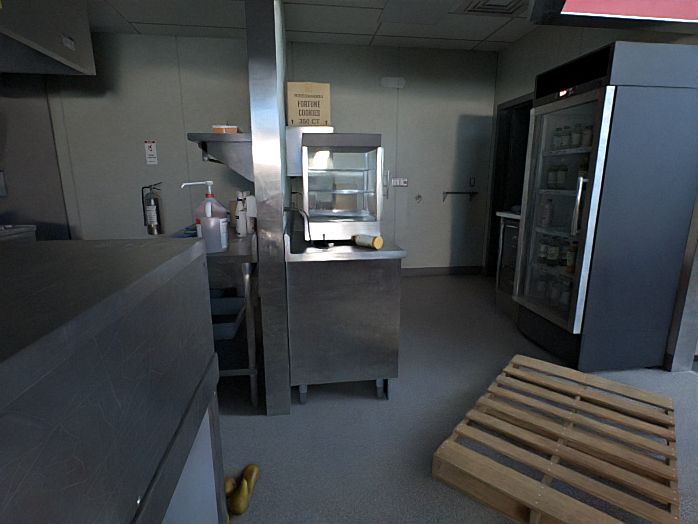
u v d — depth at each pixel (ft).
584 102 7.088
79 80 12.632
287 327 6.593
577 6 6.399
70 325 0.950
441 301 12.606
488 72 14.447
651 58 6.546
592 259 7.249
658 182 7.083
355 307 6.431
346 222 7.009
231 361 6.790
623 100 6.640
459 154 14.976
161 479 1.480
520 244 9.262
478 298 12.918
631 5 6.523
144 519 1.316
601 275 7.345
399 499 4.819
